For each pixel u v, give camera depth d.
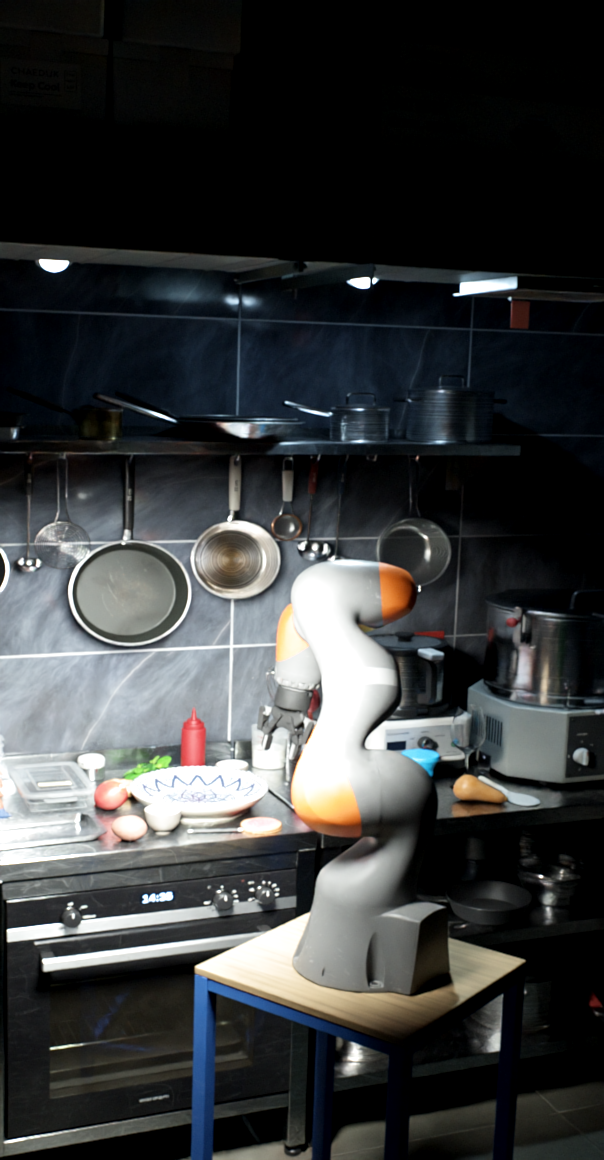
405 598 2.464
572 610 3.243
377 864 2.314
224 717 3.431
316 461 3.314
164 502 3.278
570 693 3.262
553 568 3.700
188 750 3.201
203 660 3.384
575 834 3.843
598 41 2.870
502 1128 2.479
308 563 3.440
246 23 2.601
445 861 3.595
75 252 2.290
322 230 2.350
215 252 2.290
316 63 2.663
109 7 2.242
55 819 2.912
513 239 2.482
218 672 3.404
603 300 2.790
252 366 3.297
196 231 2.272
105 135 2.193
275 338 3.306
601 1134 3.161
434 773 3.370
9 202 2.158
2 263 3.048
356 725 2.332
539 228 2.494
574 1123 3.205
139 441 2.955
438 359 3.470
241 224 2.297
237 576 3.290
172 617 3.227
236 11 2.239
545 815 3.115
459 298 3.461
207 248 2.284
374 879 2.306
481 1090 3.346
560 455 3.646
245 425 3.007
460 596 3.612
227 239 2.293
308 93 2.667
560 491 3.665
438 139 2.412
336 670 2.387
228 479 3.325
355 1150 3.069
